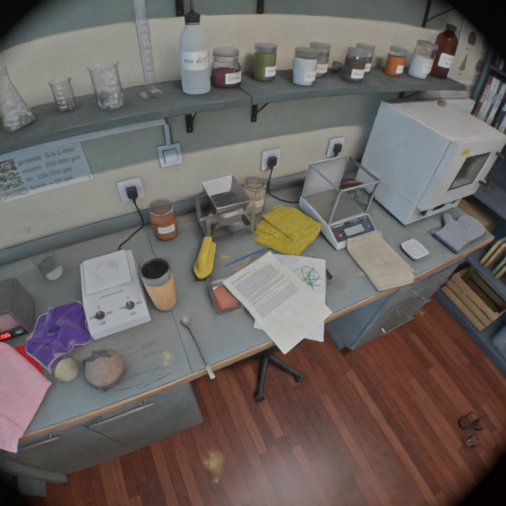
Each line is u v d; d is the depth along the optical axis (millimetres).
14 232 915
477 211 1615
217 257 1017
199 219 1089
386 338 1797
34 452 817
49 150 791
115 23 644
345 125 1211
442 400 1529
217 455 1347
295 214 1134
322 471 1306
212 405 1507
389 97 1194
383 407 1513
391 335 1812
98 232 1055
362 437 1411
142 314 808
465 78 1283
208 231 997
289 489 1253
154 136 909
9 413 629
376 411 1499
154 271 768
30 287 900
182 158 1008
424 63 941
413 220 1153
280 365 1579
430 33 1020
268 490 1249
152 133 899
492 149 956
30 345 753
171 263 991
